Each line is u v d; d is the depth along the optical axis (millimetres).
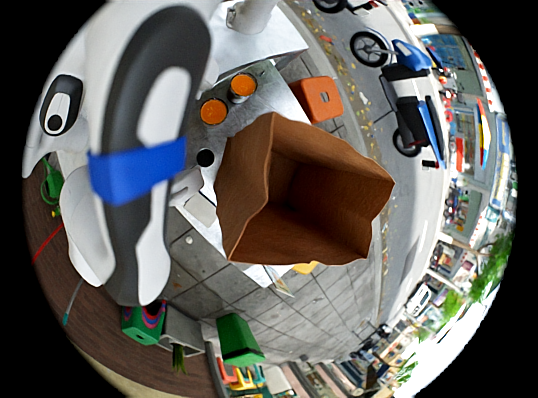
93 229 80
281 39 503
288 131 210
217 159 473
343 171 374
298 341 2019
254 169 191
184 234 1018
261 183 177
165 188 97
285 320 1651
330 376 2654
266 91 471
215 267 1152
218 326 1182
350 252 286
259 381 1461
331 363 4463
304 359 2275
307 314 1776
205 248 1092
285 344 1908
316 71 1064
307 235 333
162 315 879
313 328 2012
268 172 534
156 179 72
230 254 164
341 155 234
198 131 433
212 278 1165
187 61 53
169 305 1067
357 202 311
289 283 1464
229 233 192
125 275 75
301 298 1609
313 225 416
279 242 264
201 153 374
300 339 2013
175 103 66
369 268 2052
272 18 455
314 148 263
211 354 1144
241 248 207
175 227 983
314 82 743
